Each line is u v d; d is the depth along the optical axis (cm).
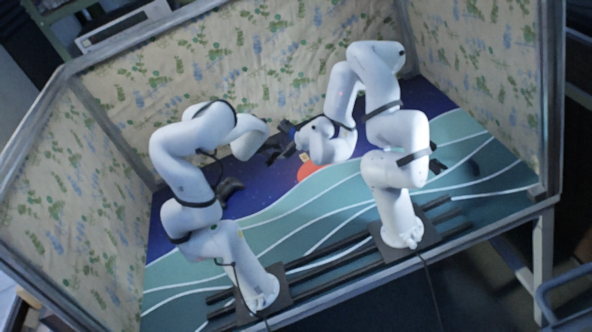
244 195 178.0
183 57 175.9
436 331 186.5
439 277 205.5
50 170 133.3
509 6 108.7
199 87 184.5
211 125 102.6
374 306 206.6
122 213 167.5
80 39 181.2
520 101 123.7
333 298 128.9
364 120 111.8
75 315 111.1
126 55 170.7
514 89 124.1
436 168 147.1
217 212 110.9
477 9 124.8
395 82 108.2
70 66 164.7
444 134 161.5
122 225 163.4
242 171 191.6
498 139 148.8
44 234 117.8
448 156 152.1
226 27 172.8
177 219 109.5
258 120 133.4
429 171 150.0
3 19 242.1
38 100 141.9
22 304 200.1
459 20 138.8
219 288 144.6
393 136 107.3
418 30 178.0
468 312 187.6
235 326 128.8
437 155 154.5
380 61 106.3
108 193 163.4
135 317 144.5
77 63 164.6
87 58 164.4
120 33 183.4
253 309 125.6
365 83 110.0
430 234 126.9
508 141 142.0
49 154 136.4
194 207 106.8
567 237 178.9
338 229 145.2
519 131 131.8
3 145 204.4
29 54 251.8
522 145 133.7
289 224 155.6
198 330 134.6
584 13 139.2
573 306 173.0
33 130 128.0
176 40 171.5
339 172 167.1
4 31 238.4
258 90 191.0
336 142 136.4
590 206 152.7
